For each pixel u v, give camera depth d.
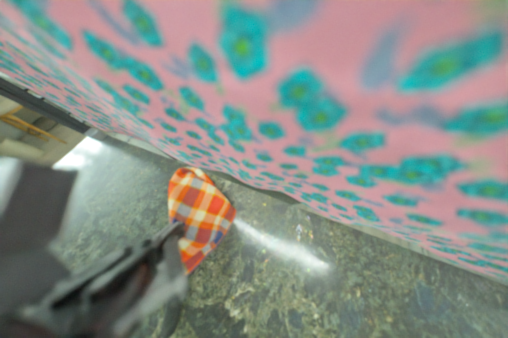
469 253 0.177
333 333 0.189
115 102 0.139
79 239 0.255
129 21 0.065
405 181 0.094
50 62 0.131
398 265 0.223
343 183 0.137
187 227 0.188
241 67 0.060
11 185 0.053
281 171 0.162
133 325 0.071
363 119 0.065
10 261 0.052
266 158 0.135
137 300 0.074
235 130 0.113
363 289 0.210
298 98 0.063
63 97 0.250
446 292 0.205
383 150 0.081
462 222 0.095
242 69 0.060
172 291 0.084
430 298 0.203
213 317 0.200
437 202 0.093
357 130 0.073
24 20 0.076
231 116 0.098
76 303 0.075
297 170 0.149
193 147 0.205
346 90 0.054
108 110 0.210
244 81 0.066
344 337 0.187
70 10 0.065
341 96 0.057
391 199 0.117
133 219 0.269
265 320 0.197
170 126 0.156
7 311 0.051
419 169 0.081
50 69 0.159
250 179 0.242
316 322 0.195
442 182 0.080
